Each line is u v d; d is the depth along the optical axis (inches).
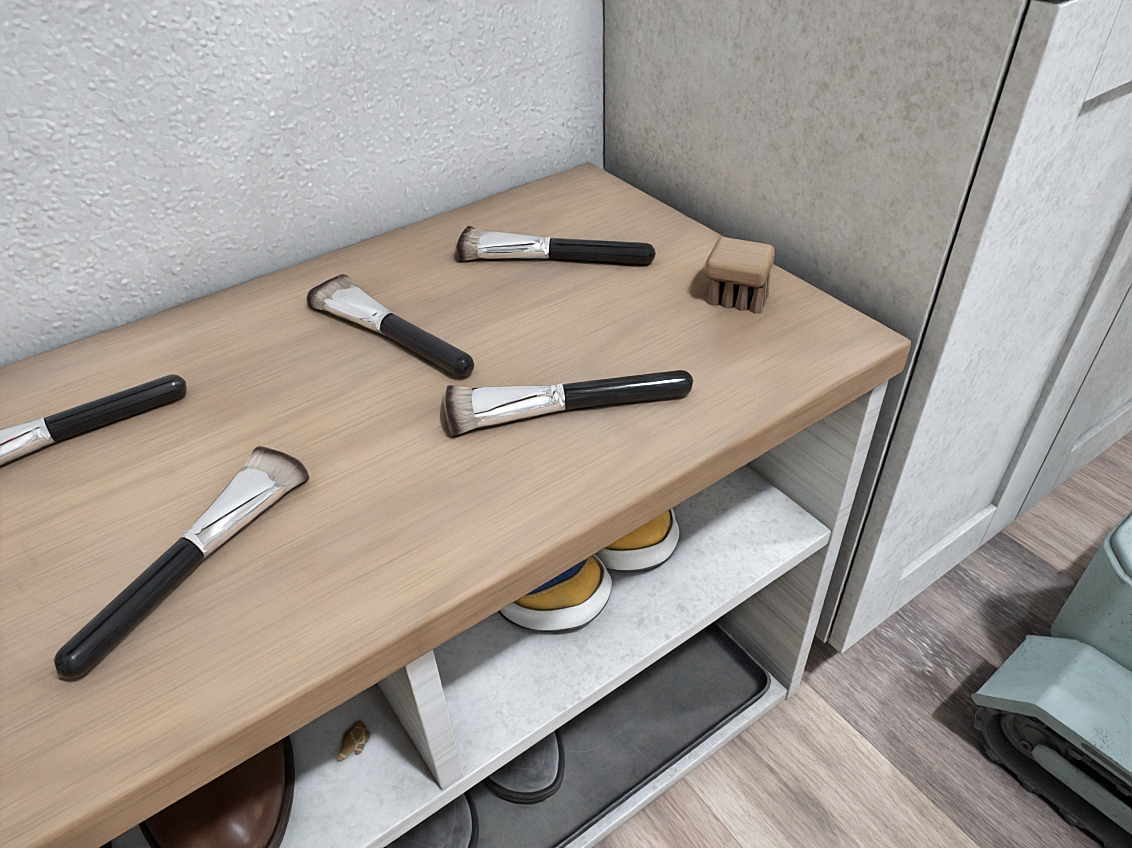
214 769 15.55
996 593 39.87
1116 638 30.62
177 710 15.61
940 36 19.91
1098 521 42.93
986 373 27.49
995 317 24.57
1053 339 29.55
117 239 24.17
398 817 21.95
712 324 24.17
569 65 29.99
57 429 21.04
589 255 26.60
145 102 22.70
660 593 26.98
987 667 36.97
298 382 22.88
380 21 25.22
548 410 21.15
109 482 20.23
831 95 23.14
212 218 25.45
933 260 22.63
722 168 27.89
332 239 28.20
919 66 20.66
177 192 24.44
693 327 24.10
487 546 18.28
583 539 18.76
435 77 27.23
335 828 21.80
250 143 24.91
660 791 32.97
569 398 21.14
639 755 33.59
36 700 15.88
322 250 28.20
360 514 19.14
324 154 26.44
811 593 31.24
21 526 19.26
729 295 24.49
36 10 20.25
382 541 18.50
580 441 20.68
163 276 25.53
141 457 20.86
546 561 18.36
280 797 21.57
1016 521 43.14
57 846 14.22
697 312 24.65
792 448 28.60
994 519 36.80
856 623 33.02
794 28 23.23
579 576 25.47
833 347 23.14
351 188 27.60
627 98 30.46
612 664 25.11
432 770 22.32
